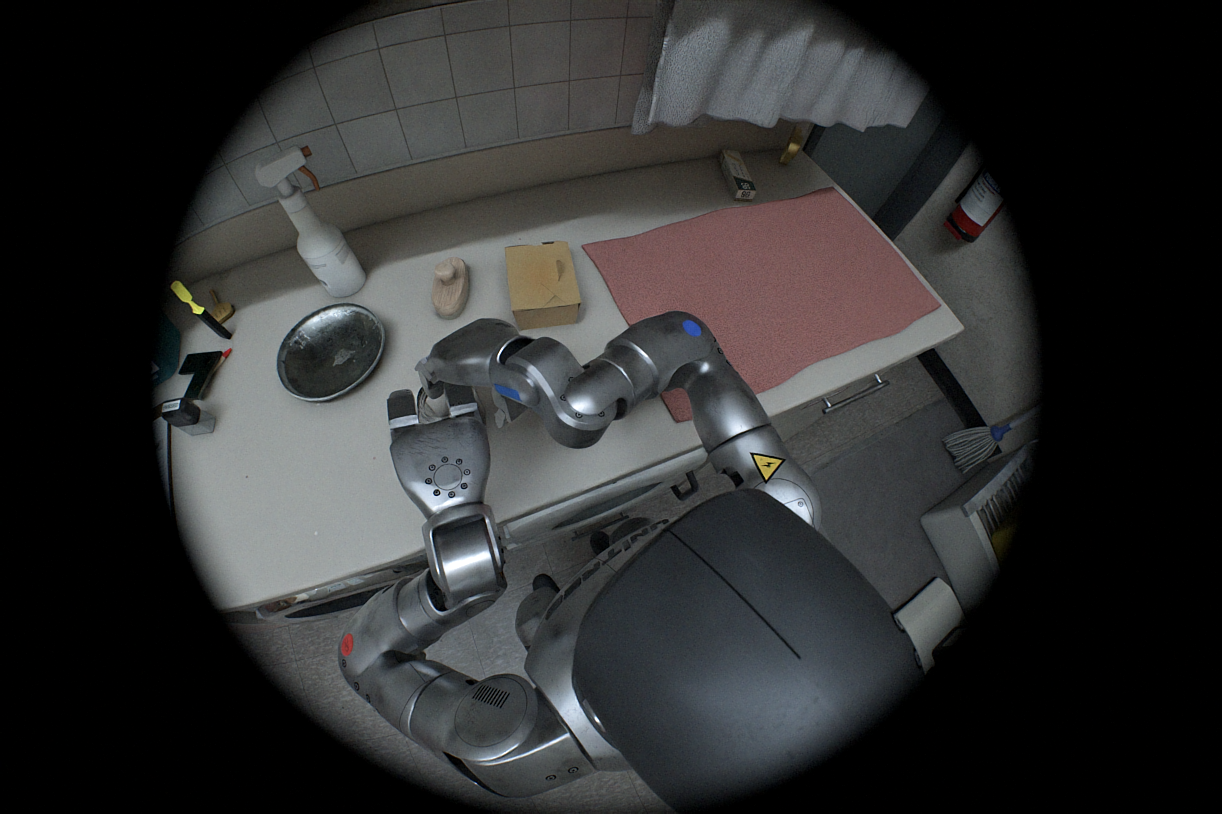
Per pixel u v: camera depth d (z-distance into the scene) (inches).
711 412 13.93
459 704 9.89
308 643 43.19
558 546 51.74
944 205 57.19
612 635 4.59
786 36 15.62
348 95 20.50
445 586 11.05
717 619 4.20
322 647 43.23
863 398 65.82
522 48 22.24
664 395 23.03
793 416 36.27
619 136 30.04
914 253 65.66
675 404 22.80
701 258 28.57
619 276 27.12
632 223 30.01
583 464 20.98
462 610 12.49
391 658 12.82
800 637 3.91
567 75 24.80
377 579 27.14
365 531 18.54
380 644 12.45
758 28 15.05
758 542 4.86
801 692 3.57
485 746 8.56
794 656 3.79
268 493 18.86
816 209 32.66
